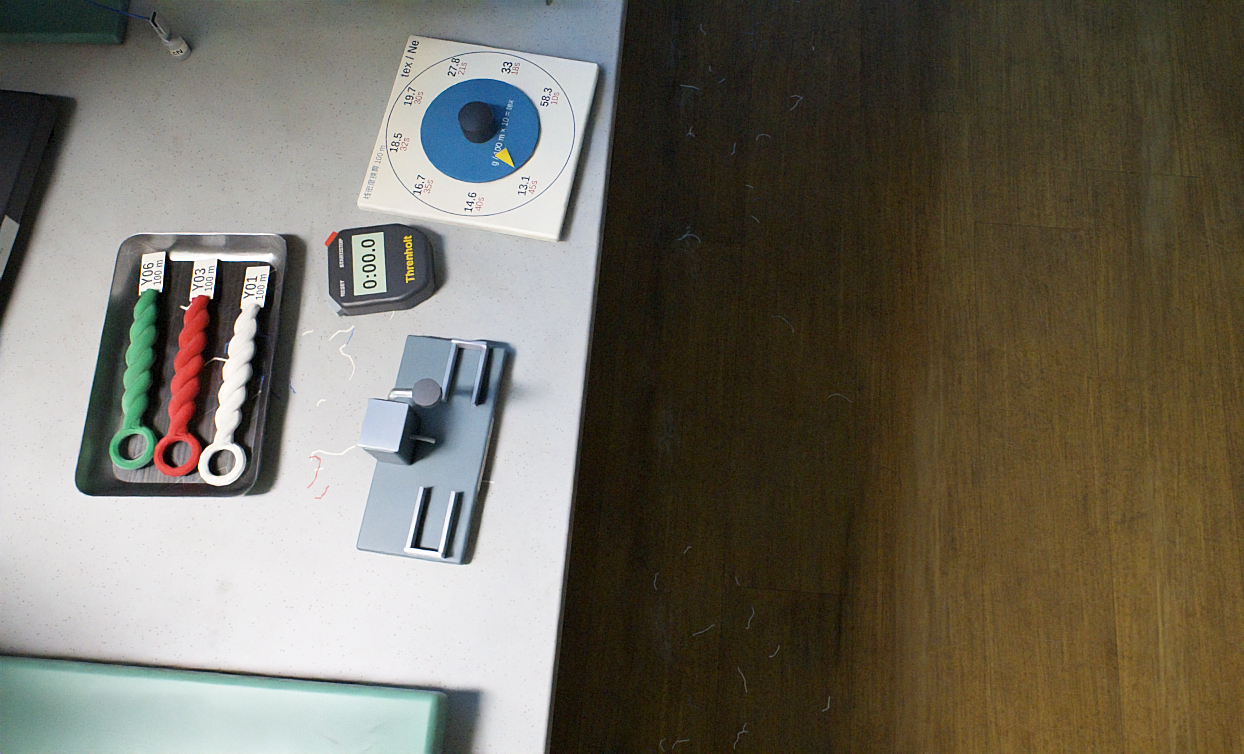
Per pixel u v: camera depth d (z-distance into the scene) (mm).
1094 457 1459
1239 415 1478
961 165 1612
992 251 1563
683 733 1343
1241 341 1514
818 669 1368
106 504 638
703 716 1349
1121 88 1656
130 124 726
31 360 669
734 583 1405
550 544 629
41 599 620
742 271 1555
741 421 1479
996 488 1445
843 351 1512
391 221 700
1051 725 1343
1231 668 1365
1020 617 1388
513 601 618
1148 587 1400
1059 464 1456
